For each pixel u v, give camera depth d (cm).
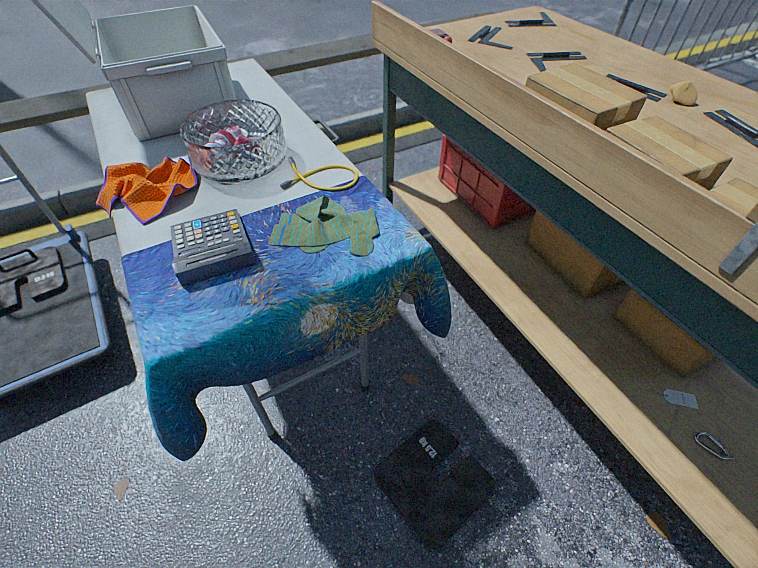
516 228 165.3
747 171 90.3
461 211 172.5
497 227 165.8
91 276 167.2
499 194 152.3
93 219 203.4
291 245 89.7
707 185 83.1
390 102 158.6
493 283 146.2
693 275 73.4
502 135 104.1
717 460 106.0
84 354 142.9
